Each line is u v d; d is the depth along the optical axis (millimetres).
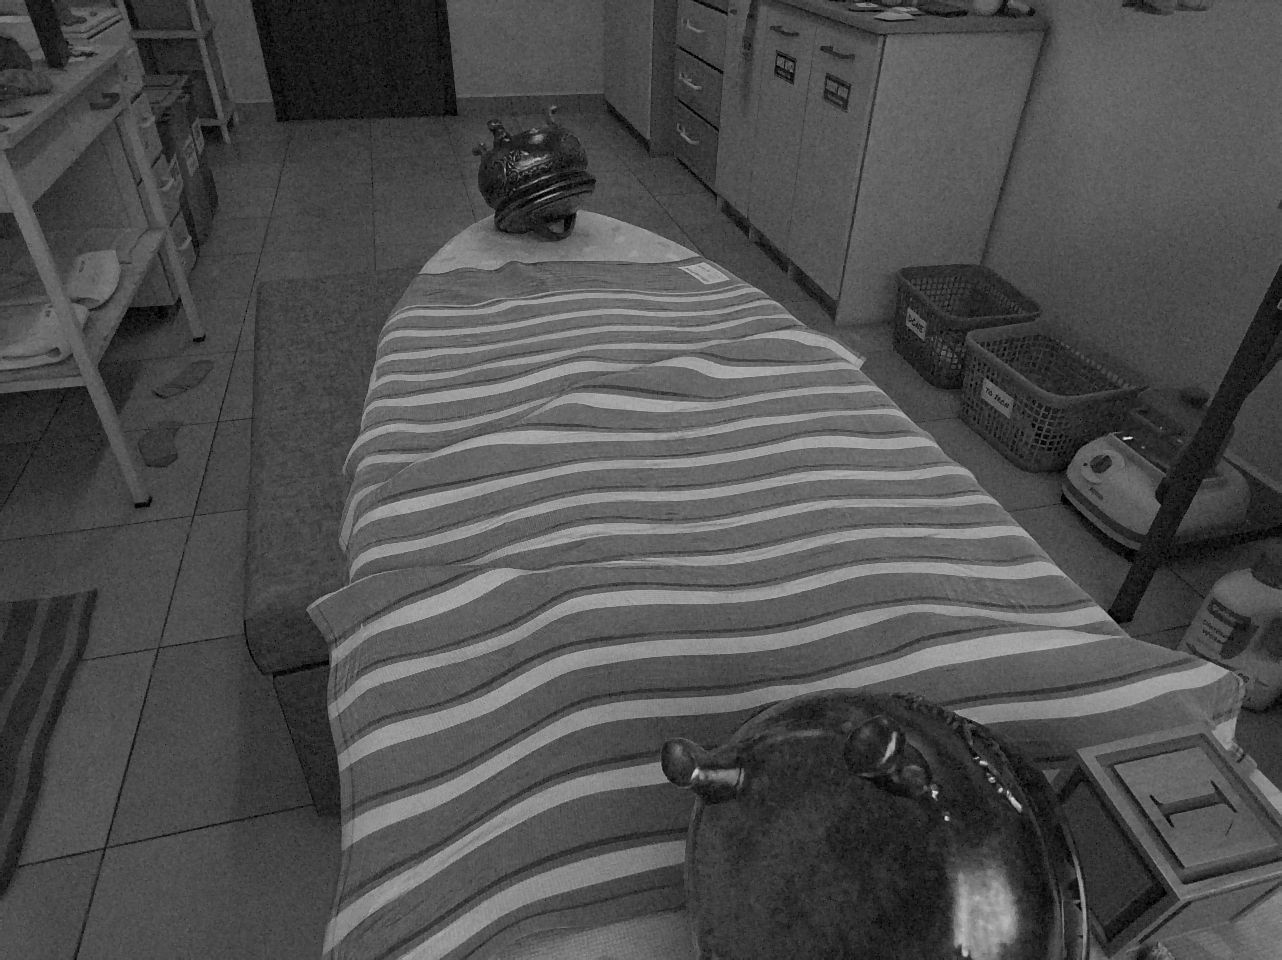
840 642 392
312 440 1290
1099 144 2213
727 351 587
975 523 465
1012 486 2020
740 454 518
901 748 199
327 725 1155
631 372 558
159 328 2585
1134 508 1746
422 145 4337
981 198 2578
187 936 1135
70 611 1601
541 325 658
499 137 747
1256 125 1809
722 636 394
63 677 1471
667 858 302
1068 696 368
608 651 384
